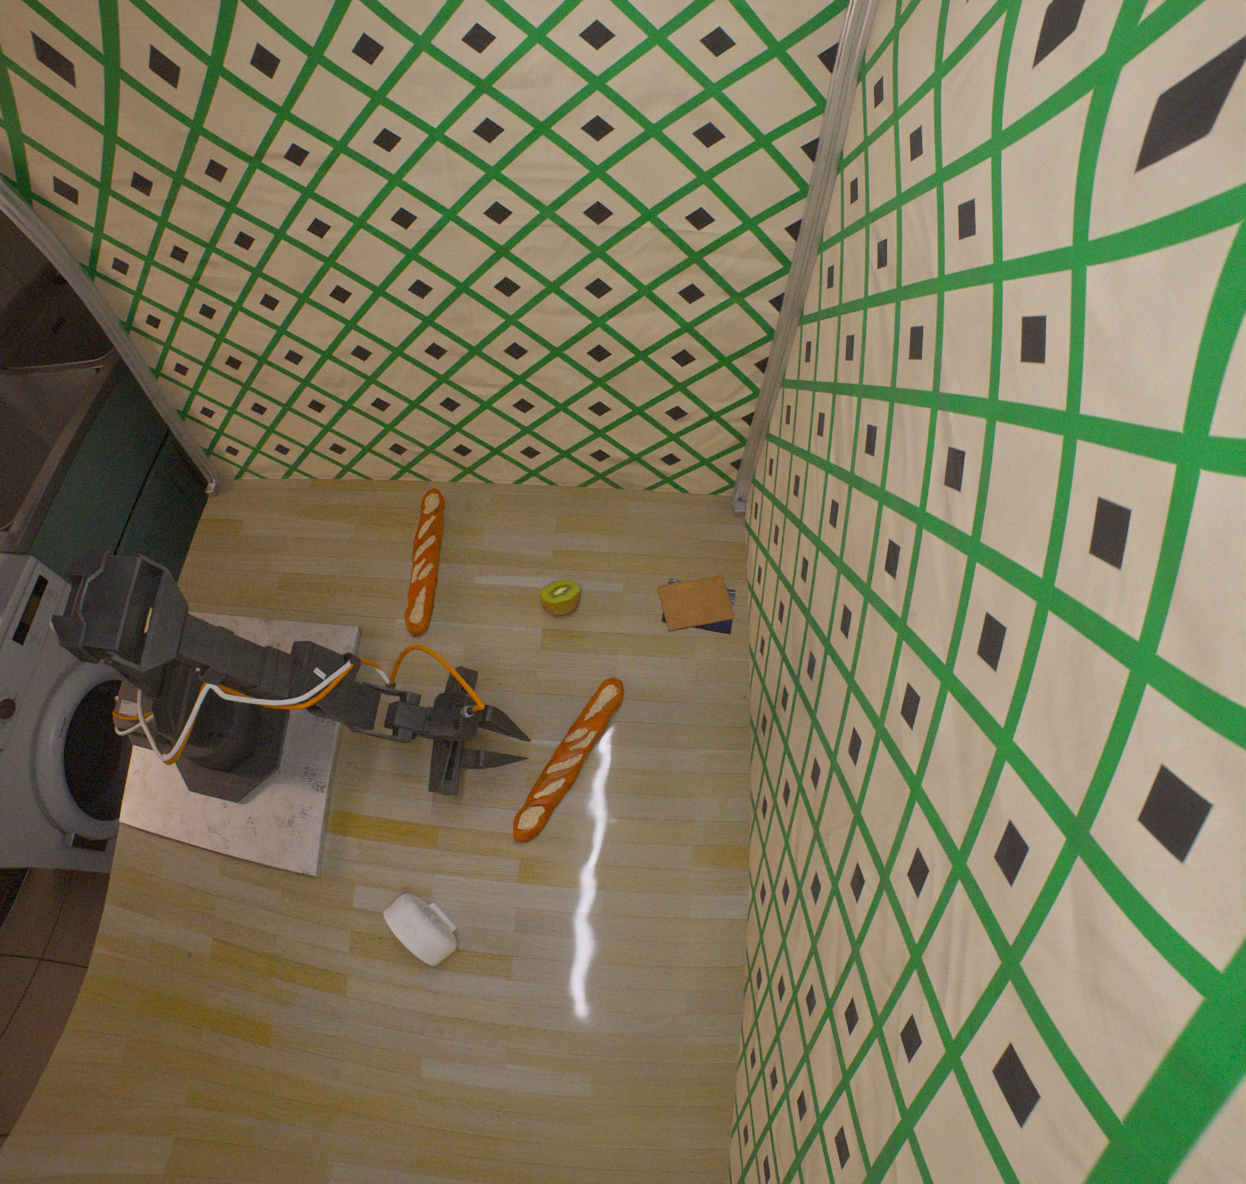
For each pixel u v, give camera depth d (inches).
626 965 28.93
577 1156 24.00
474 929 29.61
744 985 28.28
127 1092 24.28
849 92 17.03
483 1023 27.34
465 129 20.29
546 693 35.31
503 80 18.37
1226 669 5.34
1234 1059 5.02
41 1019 50.66
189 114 18.34
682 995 28.19
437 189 22.84
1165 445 6.37
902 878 13.89
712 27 16.12
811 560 24.92
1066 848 7.90
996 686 10.99
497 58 17.51
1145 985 5.83
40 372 47.52
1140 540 6.97
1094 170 7.15
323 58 16.99
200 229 23.24
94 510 48.38
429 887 30.51
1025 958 8.20
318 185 22.09
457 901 30.24
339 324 29.55
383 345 30.95
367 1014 27.15
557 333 30.11
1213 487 5.59
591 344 30.66
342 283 27.19
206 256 24.72
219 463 40.15
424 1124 24.49
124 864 29.56
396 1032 26.82
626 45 17.01
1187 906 5.47
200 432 37.04
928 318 14.13
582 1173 23.57
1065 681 8.72
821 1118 14.85
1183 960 5.45
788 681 27.29
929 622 14.27
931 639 14.10
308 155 20.66
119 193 20.97
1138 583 7.01
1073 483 8.68
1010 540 10.79
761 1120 20.48
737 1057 26.54
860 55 15.72
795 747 25.24
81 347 57.54
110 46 16.59
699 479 39.87
